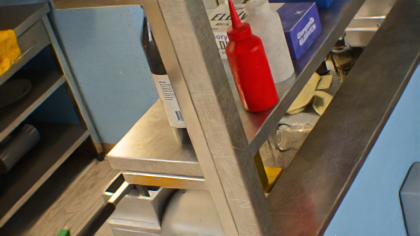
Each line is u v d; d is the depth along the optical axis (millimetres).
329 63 2623
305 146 1489
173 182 1404
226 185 1192
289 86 1478
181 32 1065
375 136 1466
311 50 1568
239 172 1165
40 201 4110
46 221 3943
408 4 1842
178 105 1249
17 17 3797
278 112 1440
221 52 1631
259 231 1217
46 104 4318
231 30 1380
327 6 1703
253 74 1395
